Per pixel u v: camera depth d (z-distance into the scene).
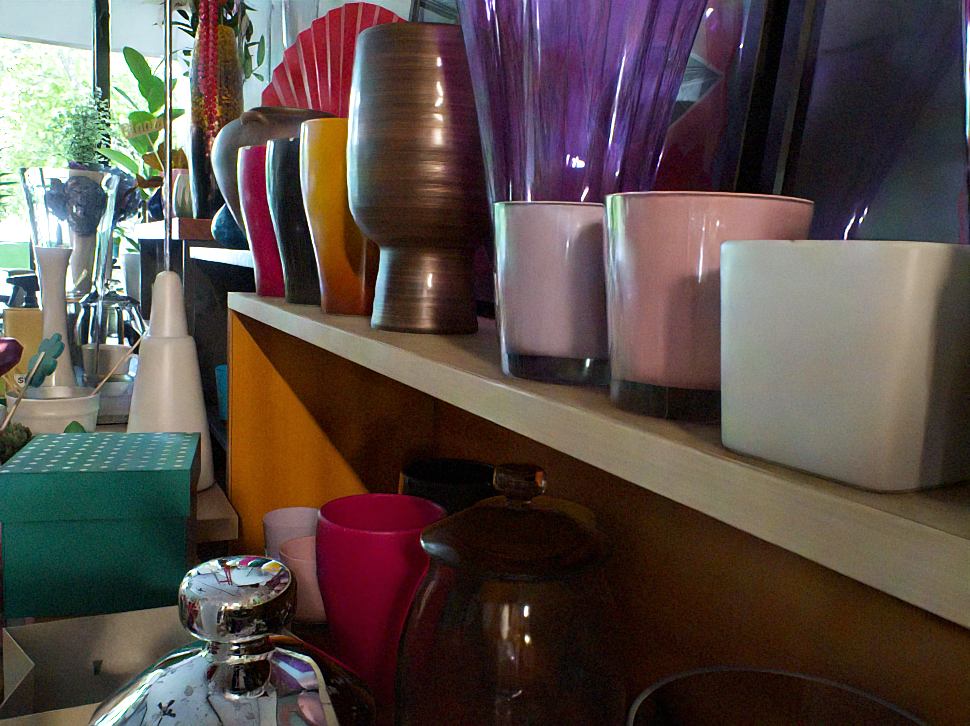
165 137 1.048
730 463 0.268
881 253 0.227
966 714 0.504
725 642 0.690
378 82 0.615
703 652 0.714
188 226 1.768
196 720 0.255
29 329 1.326
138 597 0.536
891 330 0.228
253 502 1.138
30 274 2.402
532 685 0.801
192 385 1.074
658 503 0.766
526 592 0.768
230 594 0.264
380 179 0.621
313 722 0.265
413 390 1.217
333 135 0.745
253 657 0.276
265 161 0.903
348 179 0.654
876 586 0.219
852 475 0.241
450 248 0.649
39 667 0.390
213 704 0.259
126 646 0.406
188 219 1.766
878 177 0.467
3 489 0.504
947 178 0.430
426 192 0.614
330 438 1.173
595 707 0.803
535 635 0.784
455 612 0.960
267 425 1.132
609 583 0.837
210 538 0.988
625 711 0.799
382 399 1.198
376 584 0.746
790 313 0.255
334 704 0.276
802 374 0.253
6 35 4.292
